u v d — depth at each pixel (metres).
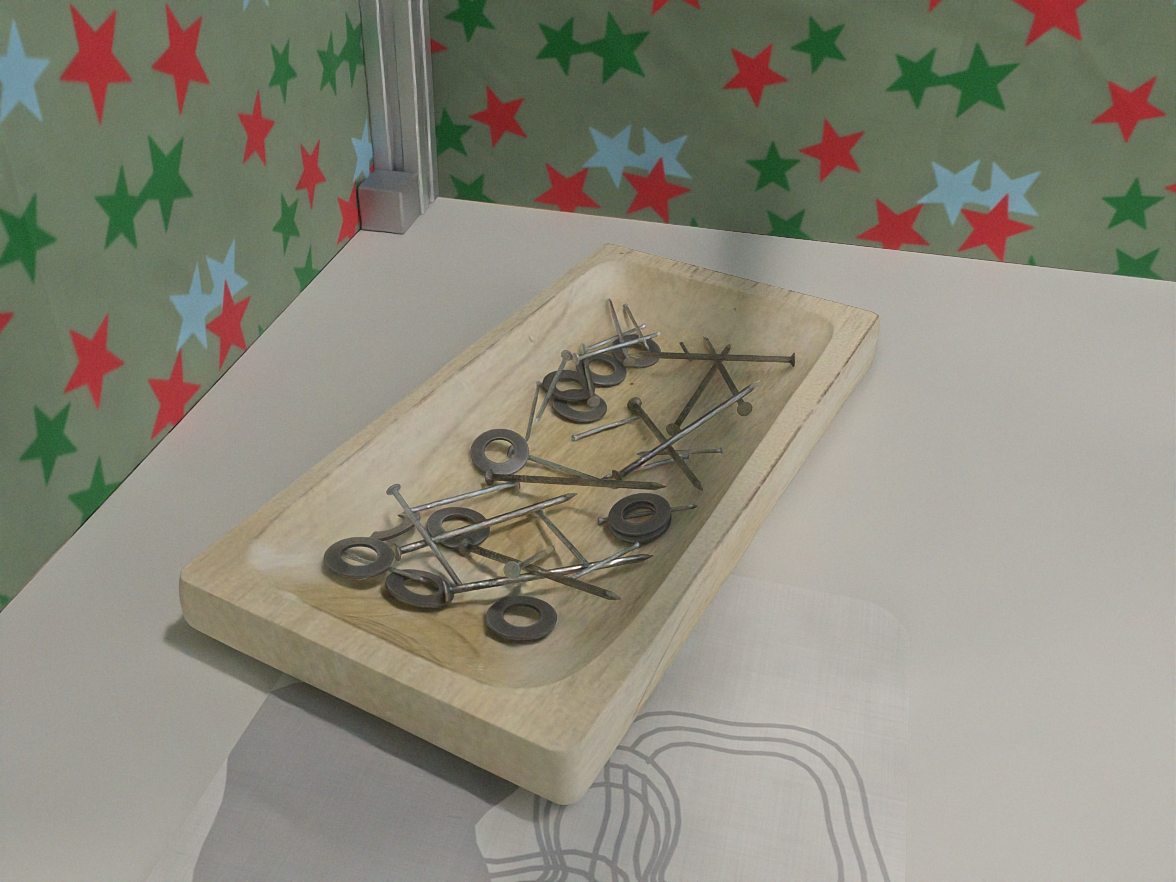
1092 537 0.567
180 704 0.459
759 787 0.431
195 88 0.596
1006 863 0.408
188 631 0.493
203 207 0.621
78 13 0.494
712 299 0.700
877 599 0.524
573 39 0.810
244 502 0.570
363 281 0.778
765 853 0.407
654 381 0.659
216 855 0.400
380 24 0.796
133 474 0.587
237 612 0.452
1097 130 0.768
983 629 0.509
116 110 0.531
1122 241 0.809
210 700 0.461
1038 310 0.772
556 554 0.526
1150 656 0.498
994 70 0.760
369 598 0.481
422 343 0.710
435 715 0.417
